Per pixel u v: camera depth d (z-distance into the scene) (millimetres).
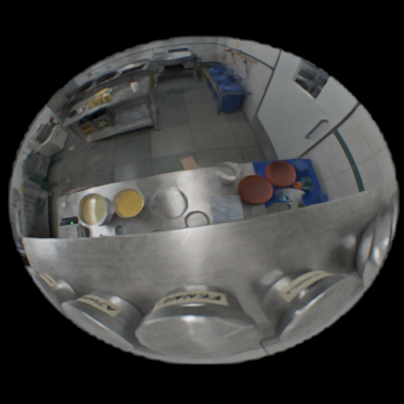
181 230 182
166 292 165
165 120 2085
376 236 168
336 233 180
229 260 175
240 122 2086
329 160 878
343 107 474
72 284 158
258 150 1988
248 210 961
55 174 1920
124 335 76
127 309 136
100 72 1482
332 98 516
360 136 474
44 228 1530
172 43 1115
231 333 73
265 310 138
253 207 965
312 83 963
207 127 2055
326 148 866
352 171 671
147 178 998
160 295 164
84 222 837
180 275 171
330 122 703
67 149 2019
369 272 126
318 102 695
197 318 79
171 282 168
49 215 1772
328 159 885
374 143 359
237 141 2011
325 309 72
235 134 2035
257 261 174
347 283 79
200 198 974
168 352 63
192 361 76
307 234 181
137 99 2221
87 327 60
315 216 186
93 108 1200
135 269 171
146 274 170
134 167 1926
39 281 76
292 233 181
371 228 136
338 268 168
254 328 76
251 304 161
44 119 1352
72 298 130
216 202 965
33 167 1230
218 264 174
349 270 165
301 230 182
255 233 181
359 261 139
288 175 982
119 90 1209
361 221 183
